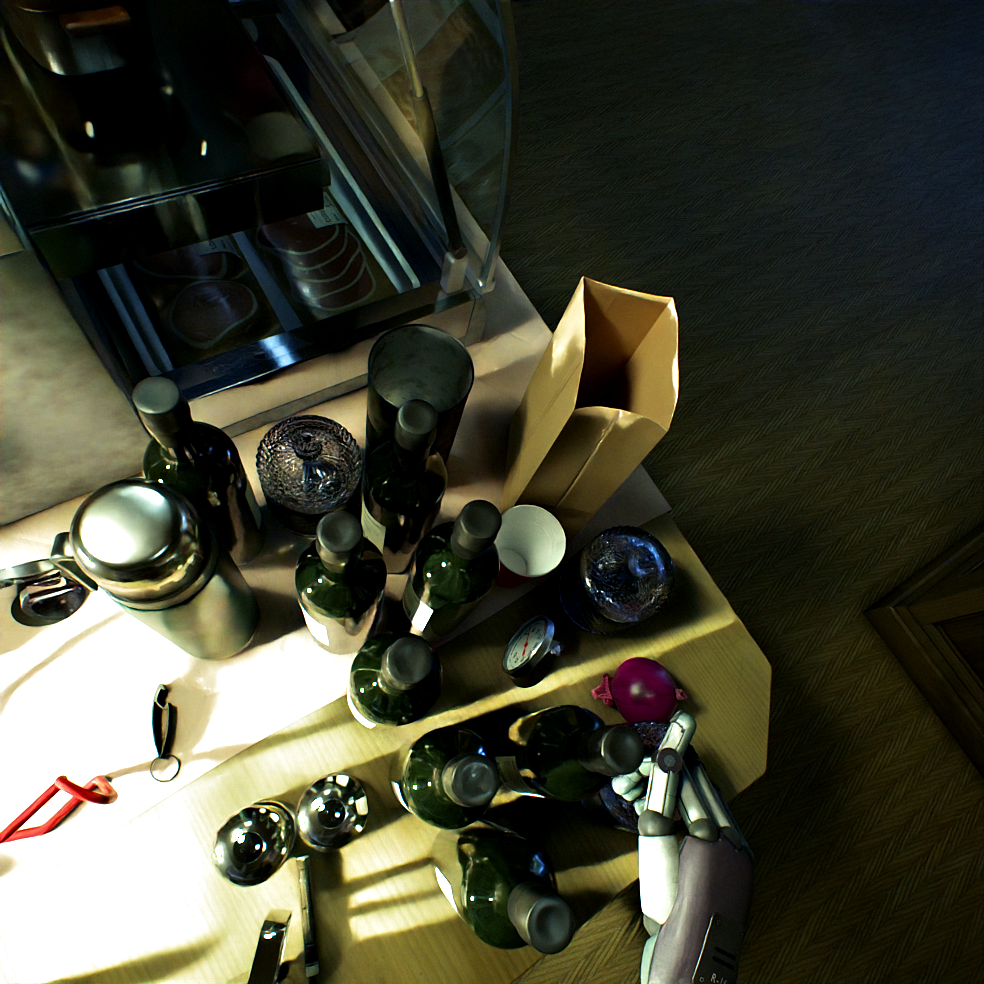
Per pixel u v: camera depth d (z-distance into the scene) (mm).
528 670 660
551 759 494
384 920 614
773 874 1415
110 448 638
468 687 708
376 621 623
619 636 767
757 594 1657
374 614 568
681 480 1731
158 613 456
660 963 365
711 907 373
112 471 674
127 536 397
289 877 610
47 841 579
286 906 601
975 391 2101
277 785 635
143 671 644
